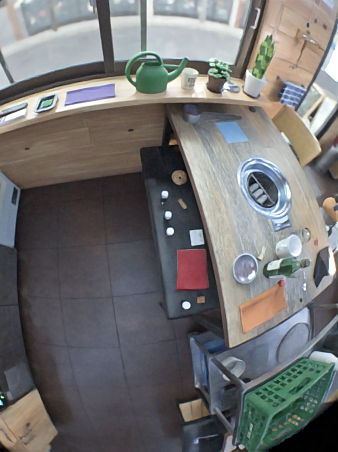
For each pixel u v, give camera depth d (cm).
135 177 156.4
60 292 112.7
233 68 76.8
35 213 142.3
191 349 76.3
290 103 86.3
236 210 64.4
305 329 47.3
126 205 144.6
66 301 109.7
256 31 52.2
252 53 64.7
